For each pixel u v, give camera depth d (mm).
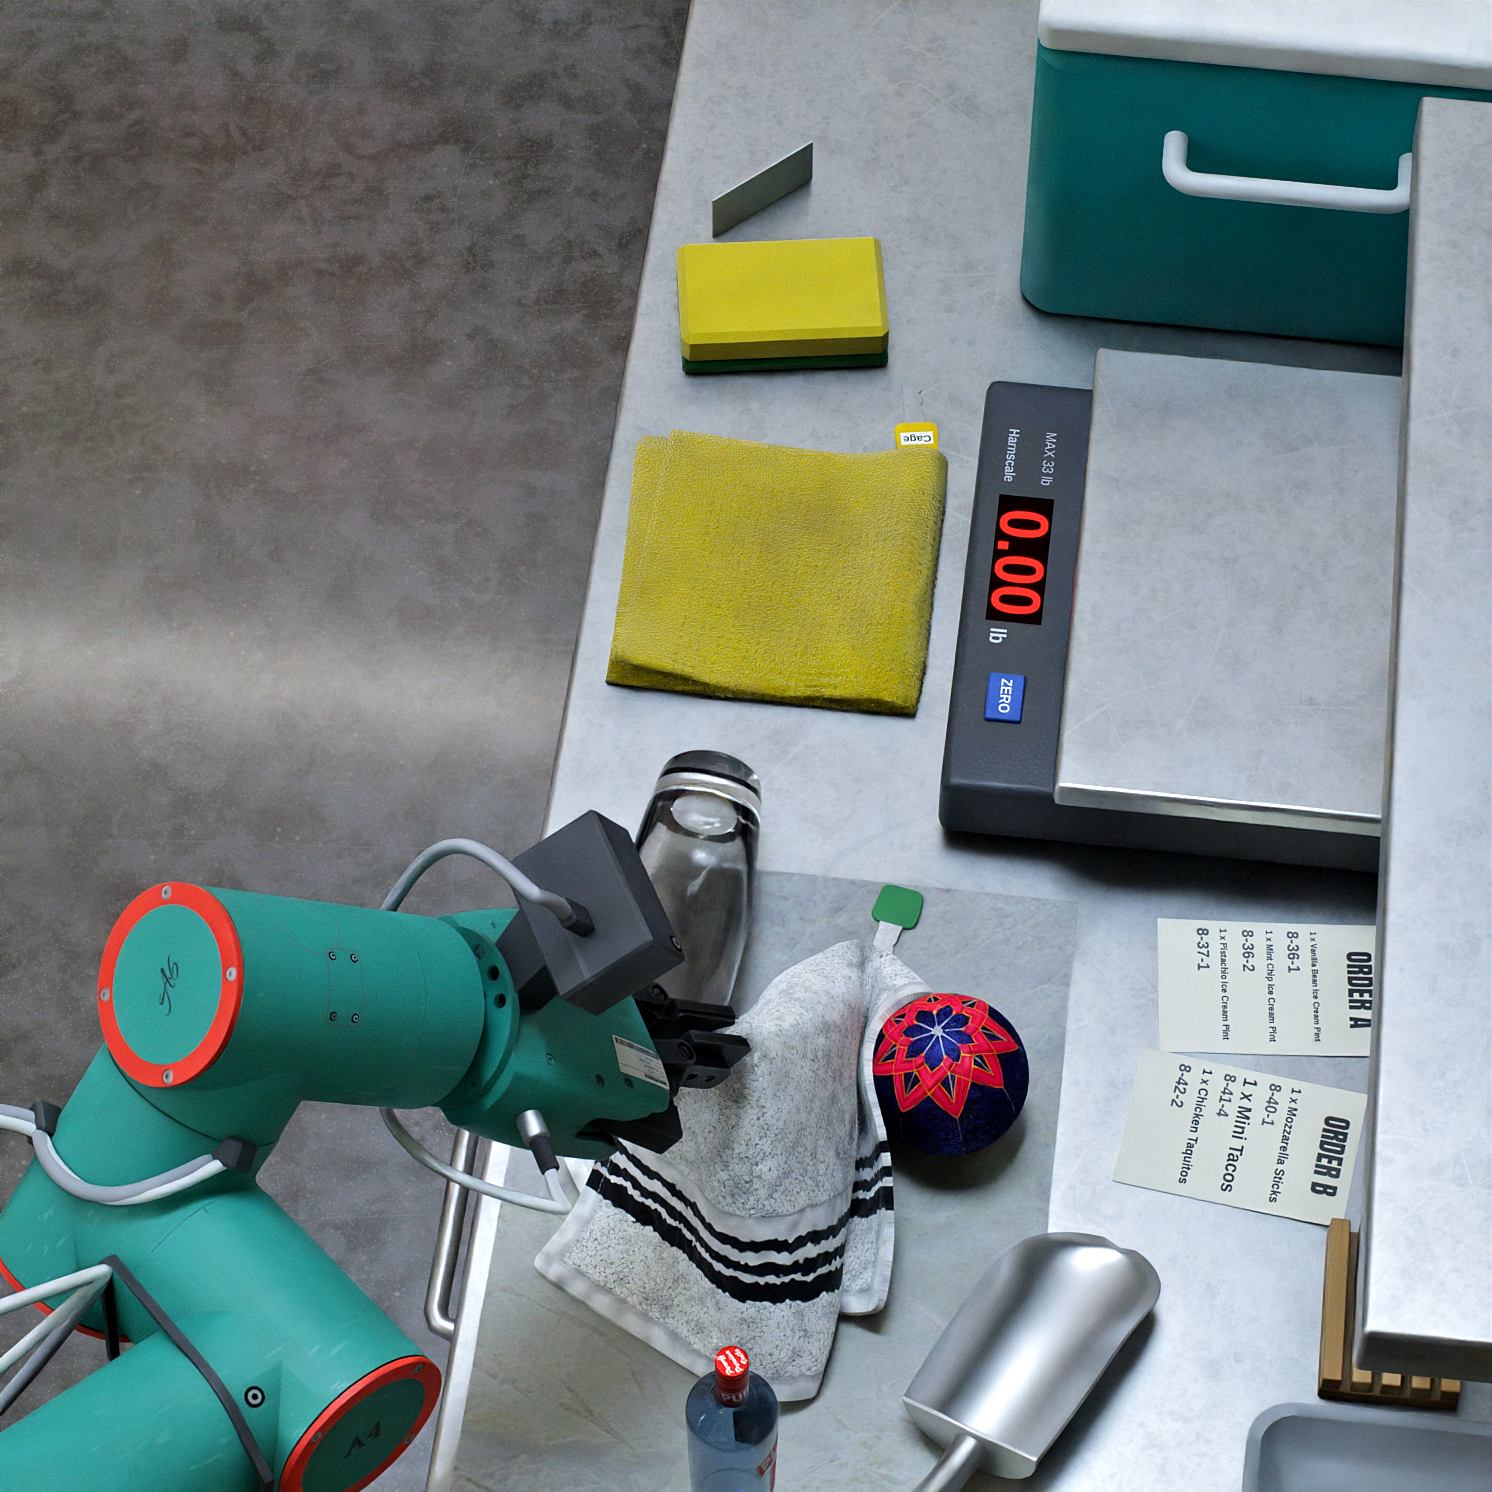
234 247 3610
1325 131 2246
